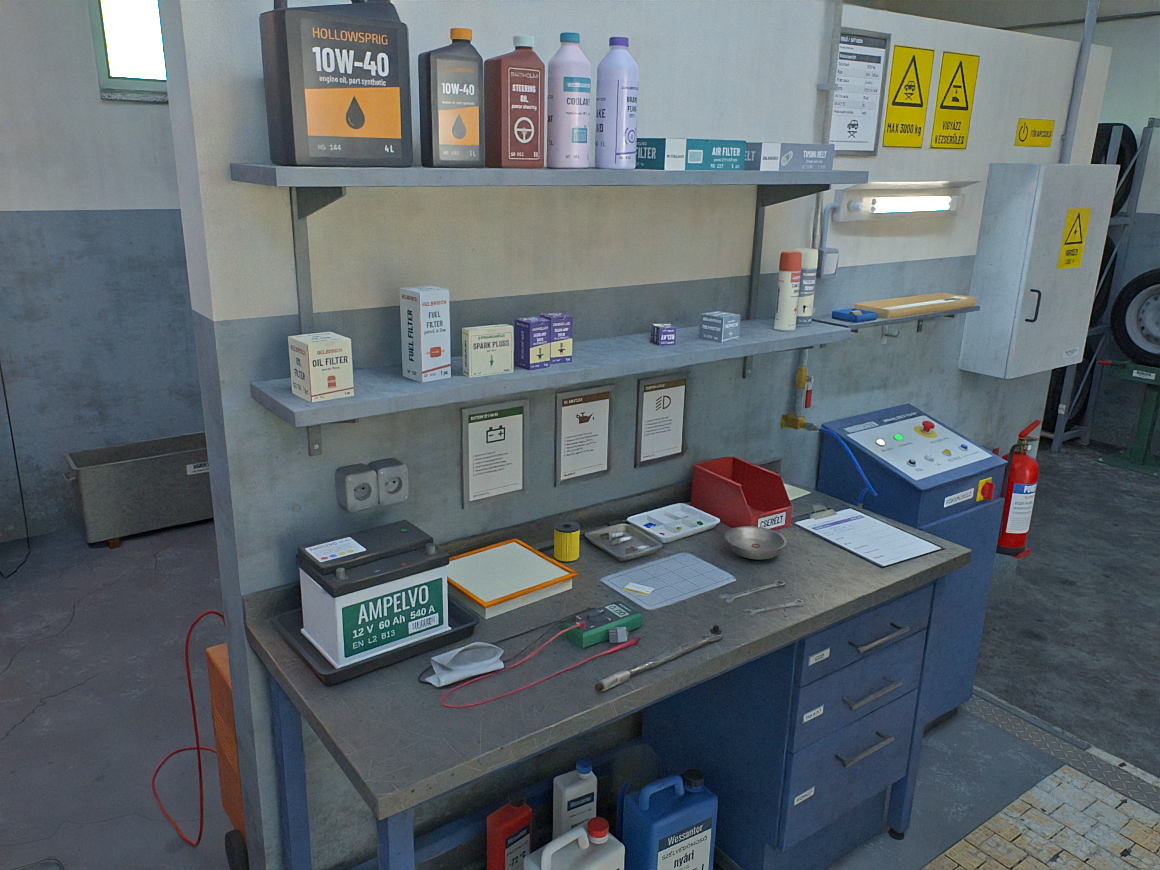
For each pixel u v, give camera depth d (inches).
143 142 165.33
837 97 98.95
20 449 166.05
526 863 77.00
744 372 100.98
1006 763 113.16
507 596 74.98
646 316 90.77
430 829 90.85
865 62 100.18
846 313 106.71
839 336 94.04
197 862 94.86
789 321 92.39
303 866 78.73
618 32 80.45
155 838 98.00
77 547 166.64
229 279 66.04
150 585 153.03
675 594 79.13
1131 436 236.88
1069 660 136.71
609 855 77.81
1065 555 172.77
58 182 159.20
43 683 125.22
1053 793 108.16
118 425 174.78
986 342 123.61
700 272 93.65
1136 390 234.14
